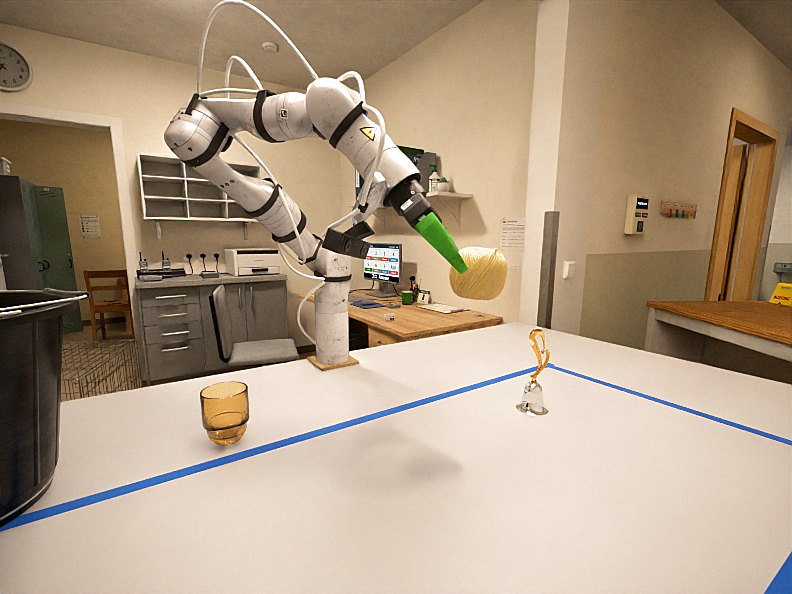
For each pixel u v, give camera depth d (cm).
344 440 67.4
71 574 40.6
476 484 55.5
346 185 394.7
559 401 83.6
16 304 59.9
